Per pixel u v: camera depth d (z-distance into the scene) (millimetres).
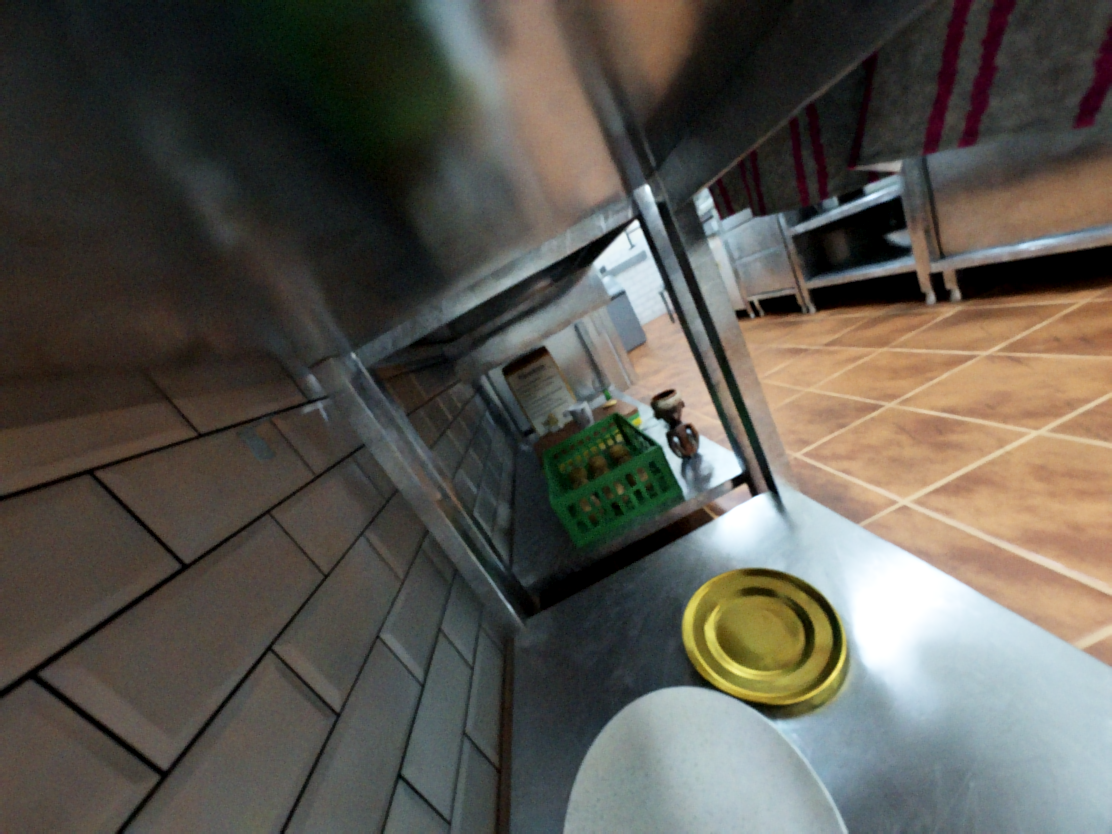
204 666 281
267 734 296
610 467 1186
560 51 182
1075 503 645
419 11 125
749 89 327
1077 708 305
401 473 599
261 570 360
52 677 215
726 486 840
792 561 554
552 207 428
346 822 316
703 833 342
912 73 264
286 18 106
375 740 380
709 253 559
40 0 79
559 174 340
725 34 256
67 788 199
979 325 1252
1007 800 283
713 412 1681
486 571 670
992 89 241
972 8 231
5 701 197
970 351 1155
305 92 131
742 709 401
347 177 186
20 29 81
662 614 585
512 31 155
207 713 270
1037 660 340
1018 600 568
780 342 2040
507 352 1162
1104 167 984
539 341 1169
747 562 592
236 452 401
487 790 494
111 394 277
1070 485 674
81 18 85
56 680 216
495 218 360
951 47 245
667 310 4219
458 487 960
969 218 1296
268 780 281
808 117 370
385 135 173
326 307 344
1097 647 486
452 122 189
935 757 320
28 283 145
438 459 936
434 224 297
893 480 874
